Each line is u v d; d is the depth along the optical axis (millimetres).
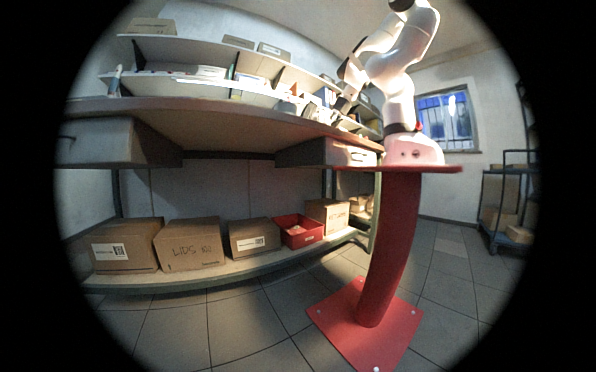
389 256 326
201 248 502
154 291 287
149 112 200
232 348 256
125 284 222
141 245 338
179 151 586
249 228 730
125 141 173
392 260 318
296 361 237
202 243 506
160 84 485
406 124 295
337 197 1669
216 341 267
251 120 369
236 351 248
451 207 1152
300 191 1344
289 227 1129
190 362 151
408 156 292
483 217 713
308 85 1185
